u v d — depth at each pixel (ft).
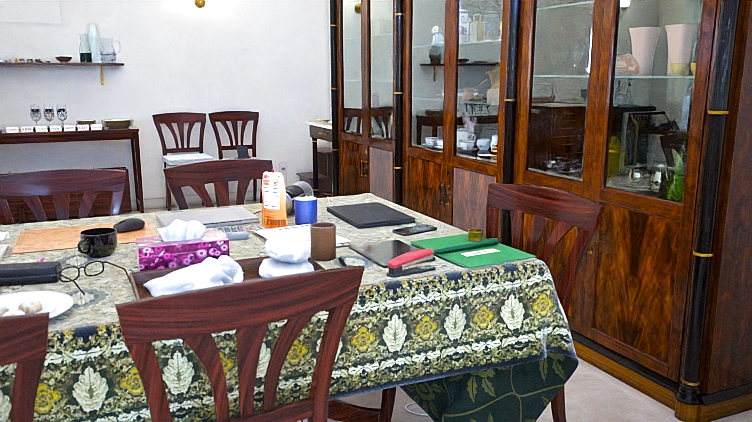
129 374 4.842
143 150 20.871
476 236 6.893
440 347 5.930
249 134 22.152
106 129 19.105
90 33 19.399
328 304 4.574
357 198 9.447
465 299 5.939
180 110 21.100
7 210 8.600
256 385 5.266
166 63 20.665
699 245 7.920
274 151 22.616
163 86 20.756
